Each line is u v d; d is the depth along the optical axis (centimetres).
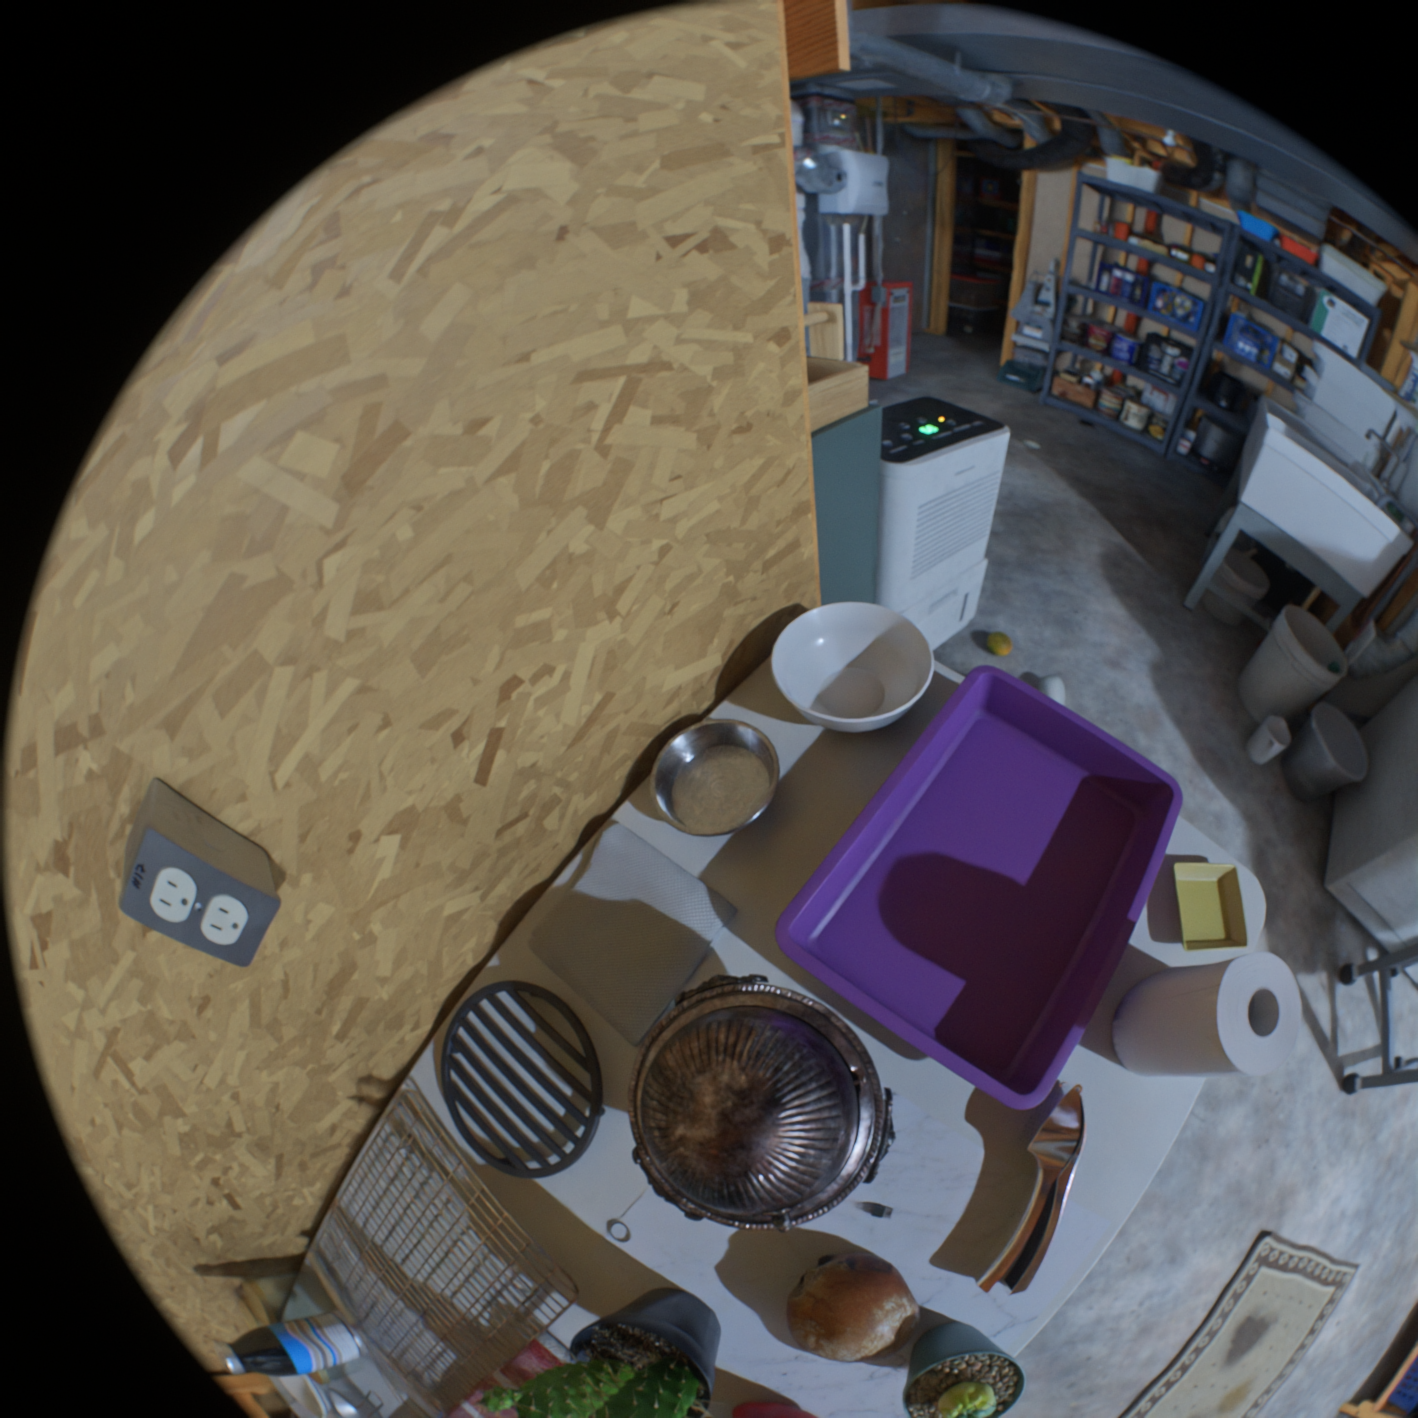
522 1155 33.8
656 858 43.6
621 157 8.4
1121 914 37.4
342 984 27.2
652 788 44.6
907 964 40.6
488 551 23.5
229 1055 16.5
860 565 99.0
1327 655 115.4
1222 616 157.3
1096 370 228.3
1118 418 232.3
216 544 8.2
